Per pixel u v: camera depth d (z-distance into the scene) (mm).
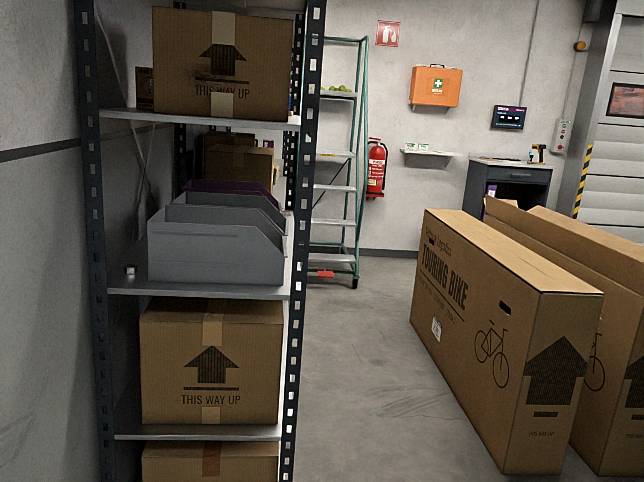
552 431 1909
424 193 4618
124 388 1483
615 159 4536
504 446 1940
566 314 1769
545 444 1924
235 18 1048
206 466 1366
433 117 4427
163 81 1066
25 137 827
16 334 828
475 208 4360
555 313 1764
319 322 3203
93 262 1108
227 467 1376
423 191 4612
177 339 1231
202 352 1247
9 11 759
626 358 1850
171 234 1164
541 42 4324
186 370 1257
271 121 1122
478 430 2180
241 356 1261
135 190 1496
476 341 2247
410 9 4157
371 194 4402
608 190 4564
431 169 4560
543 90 4443
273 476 1400
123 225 1393
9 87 770
